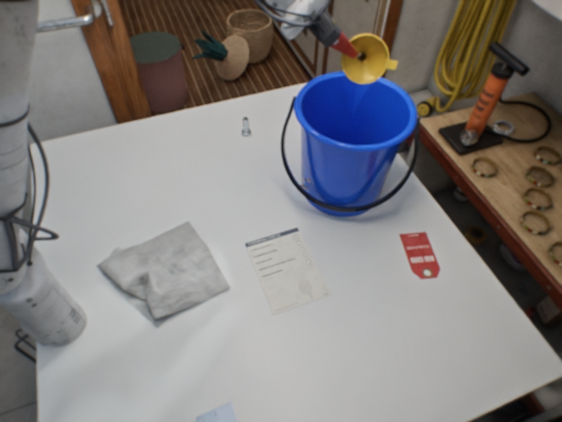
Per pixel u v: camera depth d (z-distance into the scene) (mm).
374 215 1068
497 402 795
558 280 925
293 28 634
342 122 1097
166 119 1286
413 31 1601
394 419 774
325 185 980
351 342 863
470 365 837
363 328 882
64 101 1320
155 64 2168
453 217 1523
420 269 971
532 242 987
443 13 1586
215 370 823
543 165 1146
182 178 1136
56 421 762
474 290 941
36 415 1423
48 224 1034
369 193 1000
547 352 856
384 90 987
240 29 2789
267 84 2604
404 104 945
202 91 2549
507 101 1295
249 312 900
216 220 1050
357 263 980
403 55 1675
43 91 1272
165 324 880
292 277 952
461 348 858
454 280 956
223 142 1227
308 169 992
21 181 532
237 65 2512
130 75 1349
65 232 1021
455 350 856
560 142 1205
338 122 1096
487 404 792
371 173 930
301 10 621
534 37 1300
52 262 968
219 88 2570
